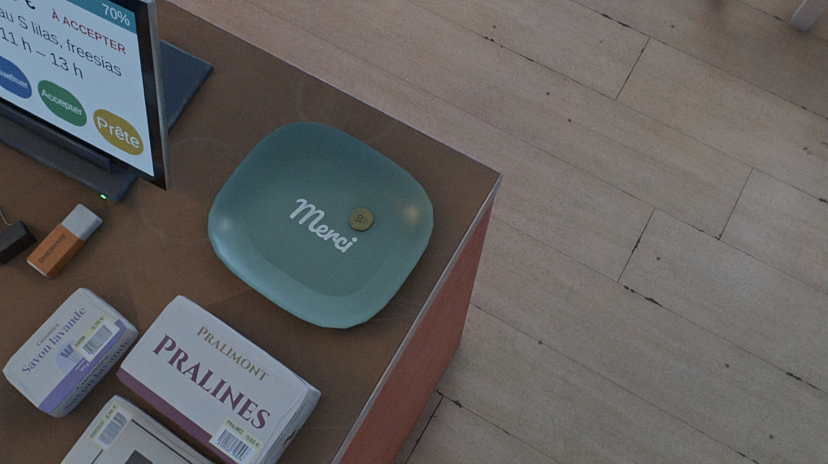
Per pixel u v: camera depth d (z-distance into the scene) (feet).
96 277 1.912
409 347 2.072
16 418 1.803
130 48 1.588
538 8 5.584
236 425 1.602
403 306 1.873
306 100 2.063
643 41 5.476
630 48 5.460
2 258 1.903
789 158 5.159
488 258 4.971
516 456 4.566
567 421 4.627
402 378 2.346
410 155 2.004
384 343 1.844
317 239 1.920
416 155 2.004
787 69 5.380
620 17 5.545
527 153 5.209
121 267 1.920
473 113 5.316
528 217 5.058
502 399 4.677
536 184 5.133
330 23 5.577
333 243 1.916
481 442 4.596
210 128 2.042
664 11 5.554
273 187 1.968
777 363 4.715
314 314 1.829
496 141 5.242
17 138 1.999
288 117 2.048
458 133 5.268
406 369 2.318
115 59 1.636
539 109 5.316
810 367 4.703
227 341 1.664
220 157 2.013
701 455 4.547
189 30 2.143
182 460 1.735
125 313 1.881
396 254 1.899
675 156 5.180
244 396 1.624
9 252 1.904
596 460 4.550
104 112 1.786
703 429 4.596
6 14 1.709
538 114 5.303
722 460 4.536
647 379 4.699
